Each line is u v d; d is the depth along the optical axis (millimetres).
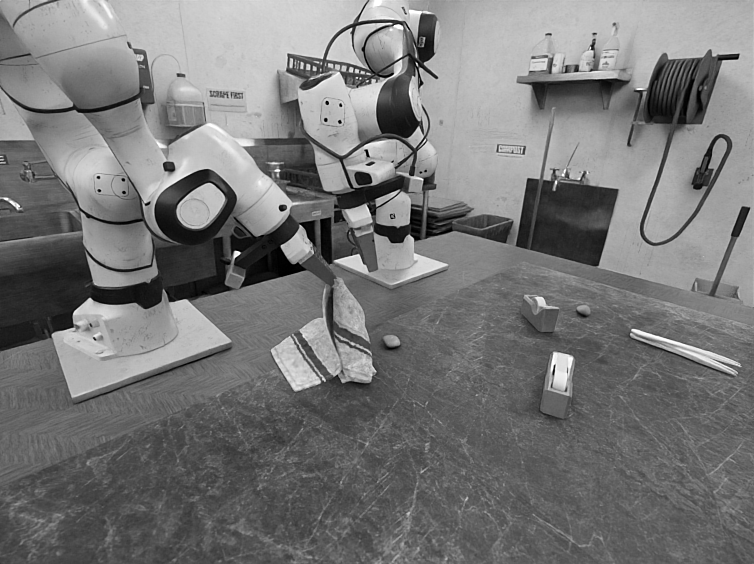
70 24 436
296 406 663
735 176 2151
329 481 528
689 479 548
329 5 2573
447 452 580
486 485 529
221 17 2142
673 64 2009
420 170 1154
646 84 2322
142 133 587
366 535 460
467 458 571
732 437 626
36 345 817
